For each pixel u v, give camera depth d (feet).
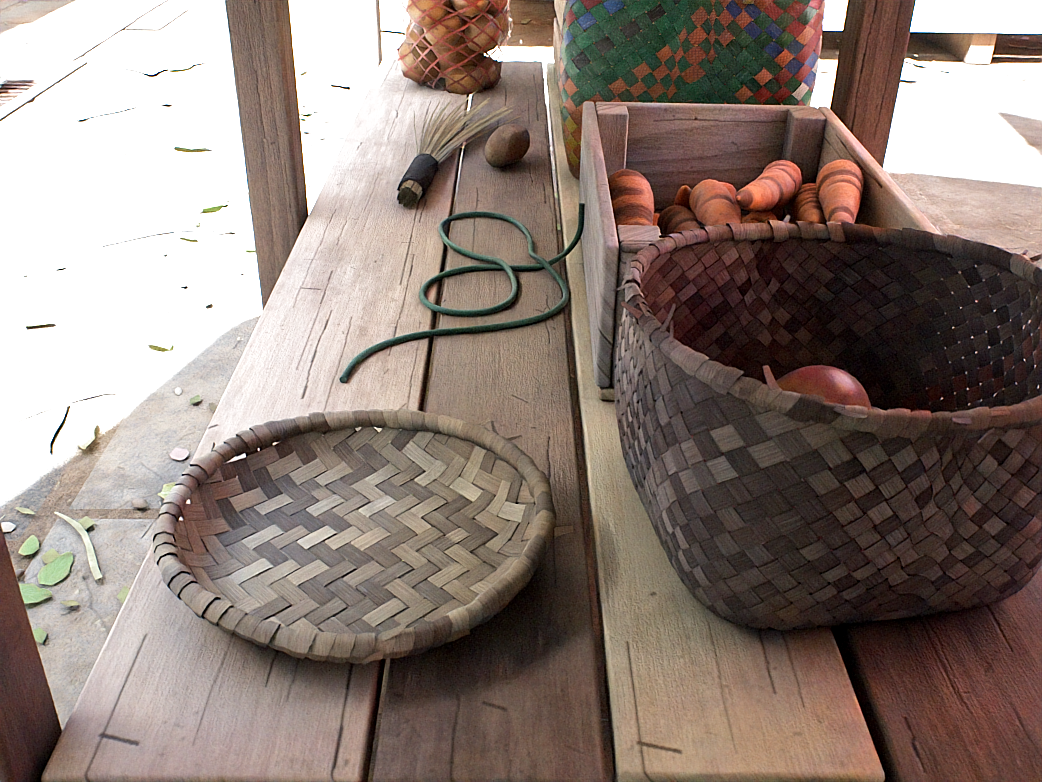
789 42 3.434
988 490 1.593
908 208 2.486
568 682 1.689
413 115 4.501
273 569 1.901
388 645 1.616
